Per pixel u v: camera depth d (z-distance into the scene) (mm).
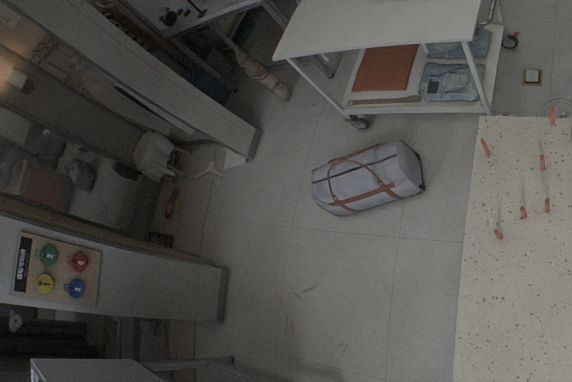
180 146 2056
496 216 926
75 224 794
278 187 1923
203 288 1539
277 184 1929
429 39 1195
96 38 636
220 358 1504
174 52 1881
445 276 1770
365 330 1692
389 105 1787
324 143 1997
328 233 1838
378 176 1616
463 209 1866
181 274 1370
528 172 958
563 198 937
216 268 1663
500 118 1005
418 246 1814
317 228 1846
